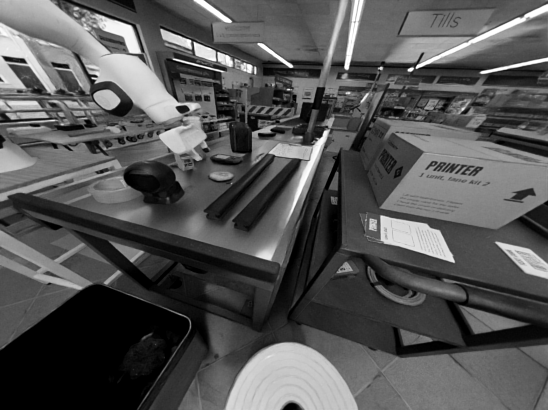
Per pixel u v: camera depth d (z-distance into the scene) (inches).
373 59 288.41
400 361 29.56
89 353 22.51
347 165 29.42
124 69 14.45
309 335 32.02
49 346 18.19
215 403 24.34
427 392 26.53
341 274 23.10
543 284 11.04
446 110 320.47
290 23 171.75
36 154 27.87
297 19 162.06
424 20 96.01
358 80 349.05
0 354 15.00
